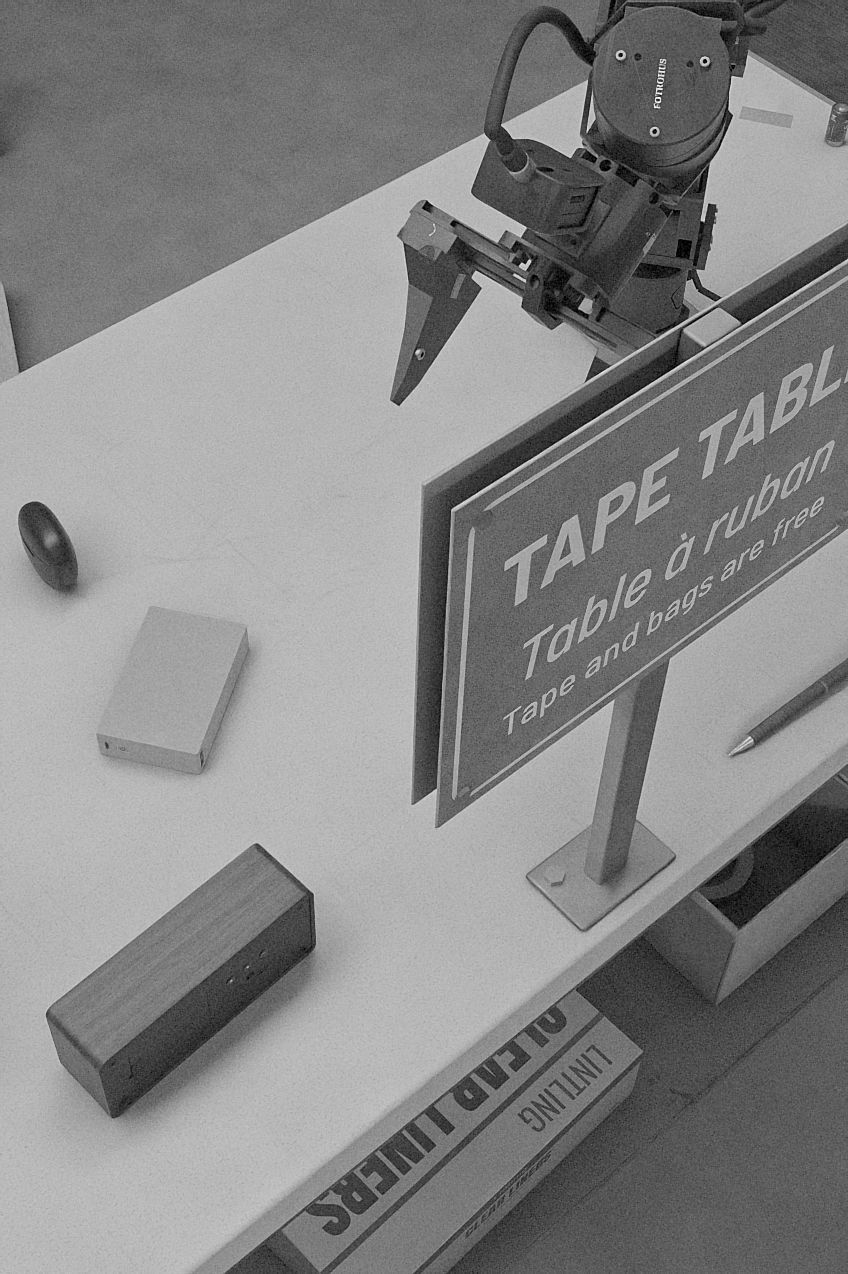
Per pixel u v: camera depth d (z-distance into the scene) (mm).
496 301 1376
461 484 681
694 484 783
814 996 1824
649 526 779
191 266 2764
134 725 1088
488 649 746
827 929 1856
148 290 2726
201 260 2773
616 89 791
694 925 1741
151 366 1321
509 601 731
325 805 1083
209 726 1092
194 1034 967
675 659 1160
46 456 1260
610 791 974
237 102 3034
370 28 3183
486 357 1336
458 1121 1619
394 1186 1580
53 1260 906
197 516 1228
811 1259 1818
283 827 1072
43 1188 929
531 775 1100
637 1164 1876
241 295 1373
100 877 1047
